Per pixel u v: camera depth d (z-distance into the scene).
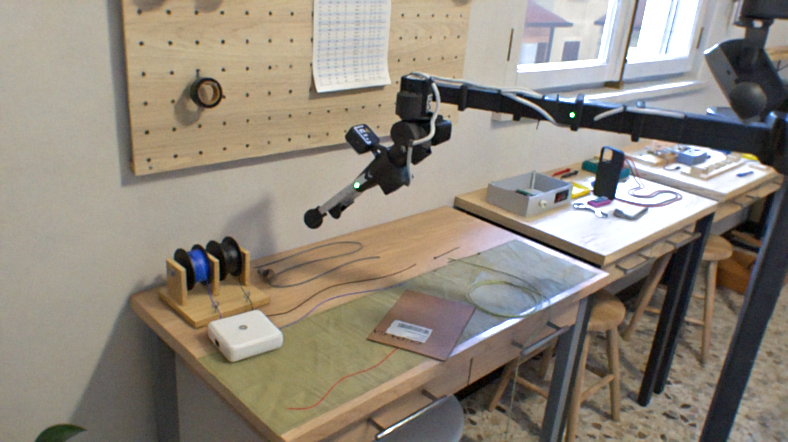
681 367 2.556
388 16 1.417
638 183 2.106
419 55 1.527
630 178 2.166
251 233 1.385
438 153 1.735
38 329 1.128
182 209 1.249
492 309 1.291
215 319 1.159
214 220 1.308
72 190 1.091
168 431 1.315
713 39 2.773
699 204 1.970
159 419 1.308
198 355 1.064
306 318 1.199
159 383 1.265
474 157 1.854
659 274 2.608
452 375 1.210
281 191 1.404
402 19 1.452
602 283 1.484
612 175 1.894
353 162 1.527
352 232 1.592
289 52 1.272
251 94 1.243
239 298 1.220
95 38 1.037
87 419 1.254
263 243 1.417
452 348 1.141
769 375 2.558
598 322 1.916
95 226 1.139
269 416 0.939
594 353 2.596
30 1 0.957
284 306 1.234
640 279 3.102
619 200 1.933
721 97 3.064
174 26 1.094
